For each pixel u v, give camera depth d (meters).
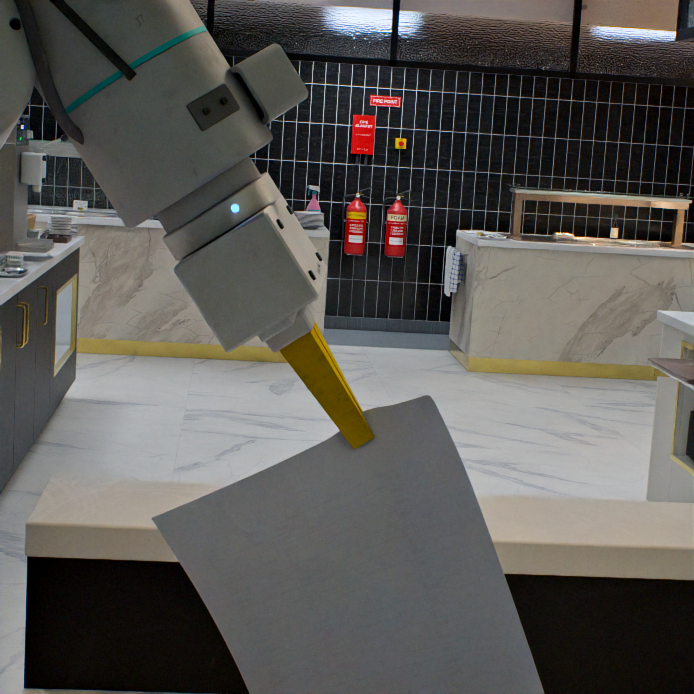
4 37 0.722
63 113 0.746
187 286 0.757
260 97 0.778
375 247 11.207
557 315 9.574
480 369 9.595
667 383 5.718
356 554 0.847
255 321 0.760
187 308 9.372
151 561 1.569
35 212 9.649
